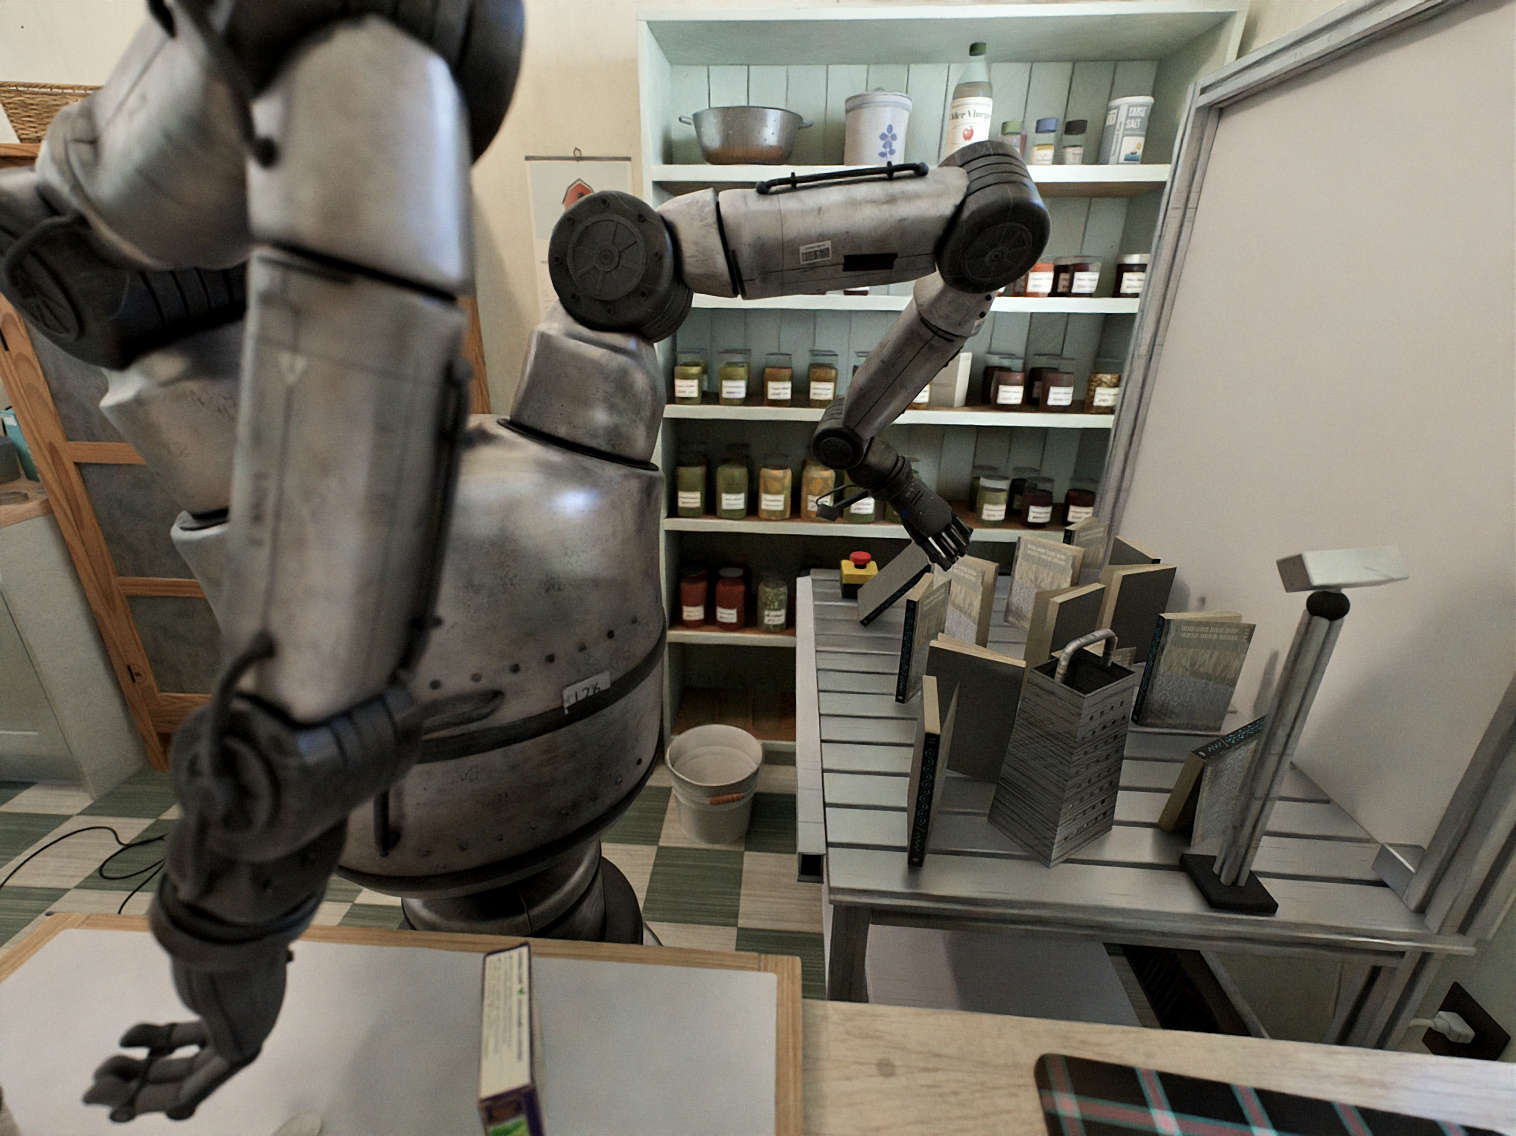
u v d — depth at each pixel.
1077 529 1.217
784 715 2.204
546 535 0.510
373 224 0.226
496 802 0.546
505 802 0.550
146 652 1.930
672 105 1.722
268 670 0.264
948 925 0.703
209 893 0.287
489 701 0.498
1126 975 1.499
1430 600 0.708
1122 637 1.074
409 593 0.282
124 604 1.865
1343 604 0.566
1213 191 1.100
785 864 1.764
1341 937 0.660
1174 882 0.700
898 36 1.482
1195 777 0.724
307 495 0.248
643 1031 0.441
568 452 0.569
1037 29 1.440
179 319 0.448
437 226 0.242
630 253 0.569
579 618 0.538
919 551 1.192
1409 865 0.682
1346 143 0.842
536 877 0.755
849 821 0.770
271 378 0.244
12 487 1.877
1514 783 0.587
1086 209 1.746
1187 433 1.138
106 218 0.366
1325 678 0.836
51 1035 0.439
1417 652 0.720
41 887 1.686
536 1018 0.396
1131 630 1.075
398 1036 0.437
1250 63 0.967
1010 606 1.222
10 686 1.837
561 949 0.495
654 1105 0.402
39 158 0.378
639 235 0.564
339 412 0.241
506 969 0.401
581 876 0.763
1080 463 1.955
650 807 1.949
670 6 1.658
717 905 1.645
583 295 0.580
